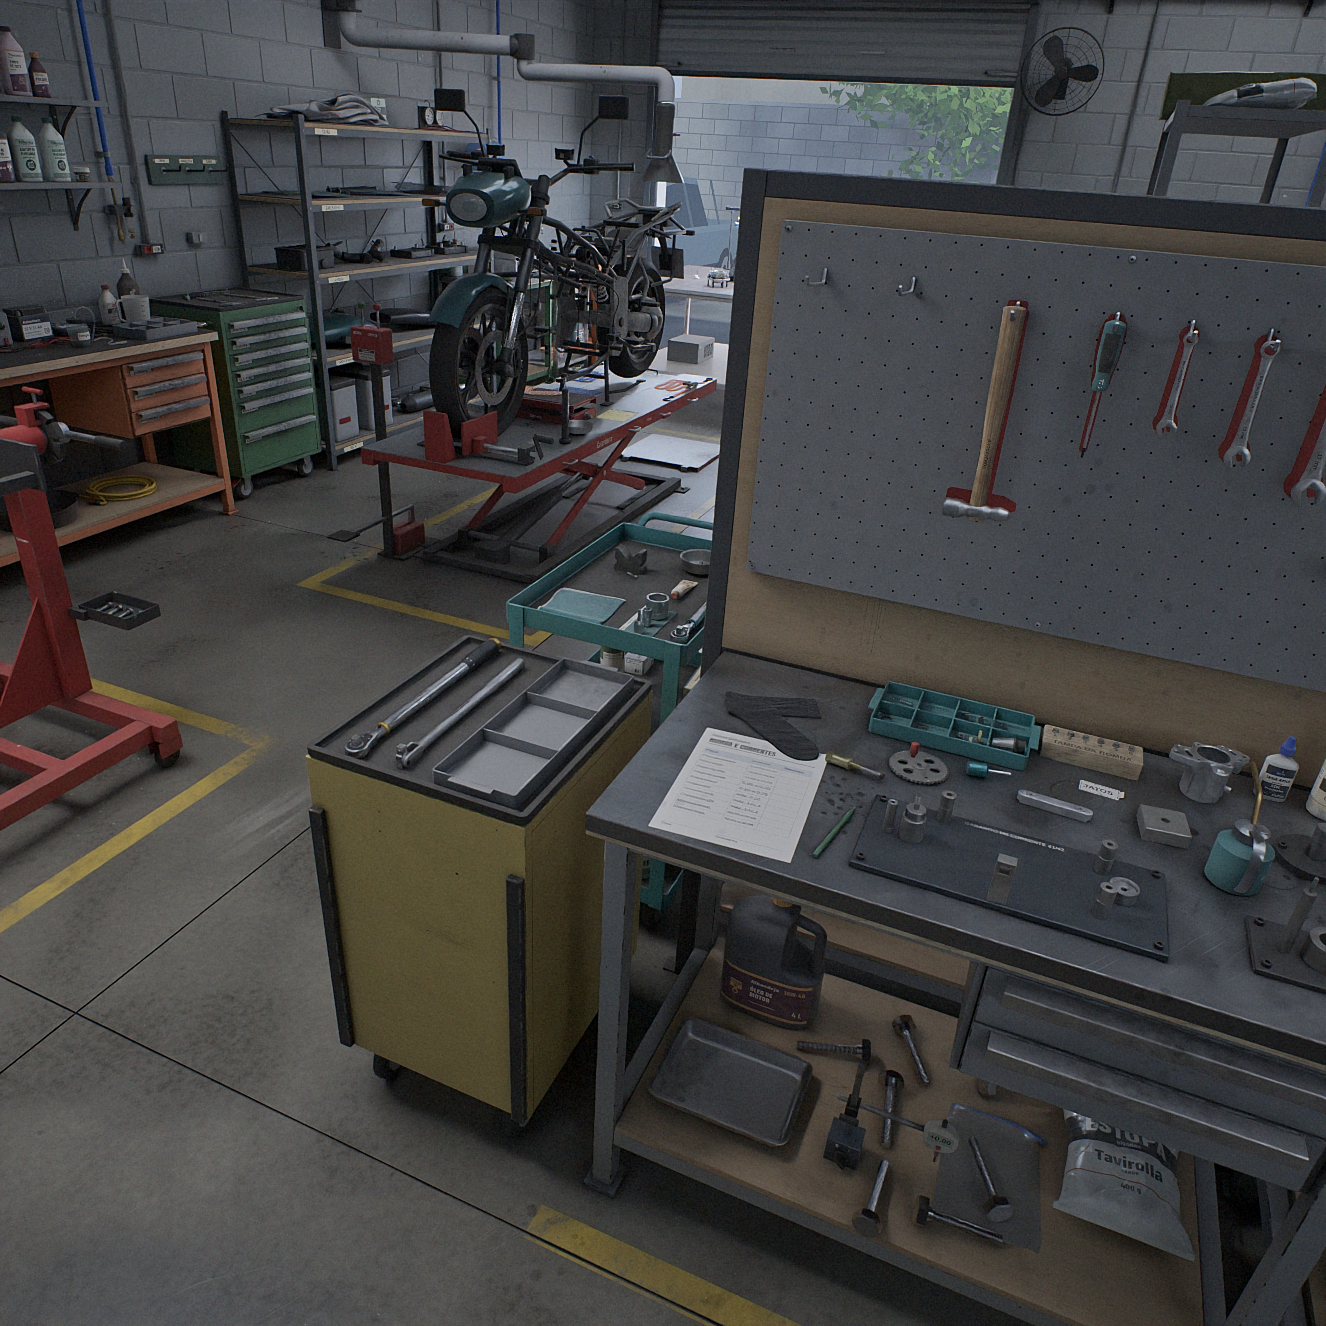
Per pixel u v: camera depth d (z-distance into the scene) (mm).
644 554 2483
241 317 4841
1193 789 1549
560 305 4898
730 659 1900
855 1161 1718
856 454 1659
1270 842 1464
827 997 2085
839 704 1766
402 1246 1756
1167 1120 1266
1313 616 1480
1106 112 6994
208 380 4685
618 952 1591
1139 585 1562
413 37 5524
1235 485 1450
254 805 2874
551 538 4599
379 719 1770
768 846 1392
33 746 3078
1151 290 1392
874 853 1375
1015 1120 1838
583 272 4472
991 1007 1347
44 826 2736
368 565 4506
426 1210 1818
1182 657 1581
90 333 4361
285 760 3086
